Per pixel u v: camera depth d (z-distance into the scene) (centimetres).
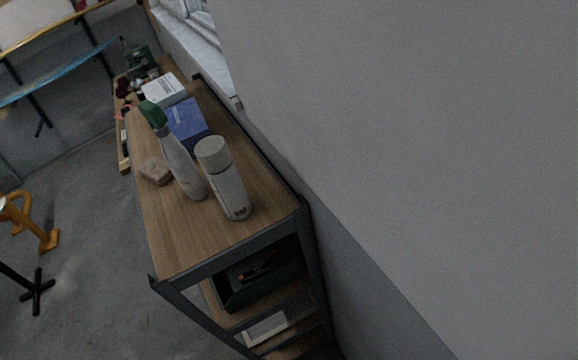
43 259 227.7
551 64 10.8
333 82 30.6
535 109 12.6
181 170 63.5
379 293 48.3
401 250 34.2
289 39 34.5
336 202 47.4
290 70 38.9
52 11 252.0
